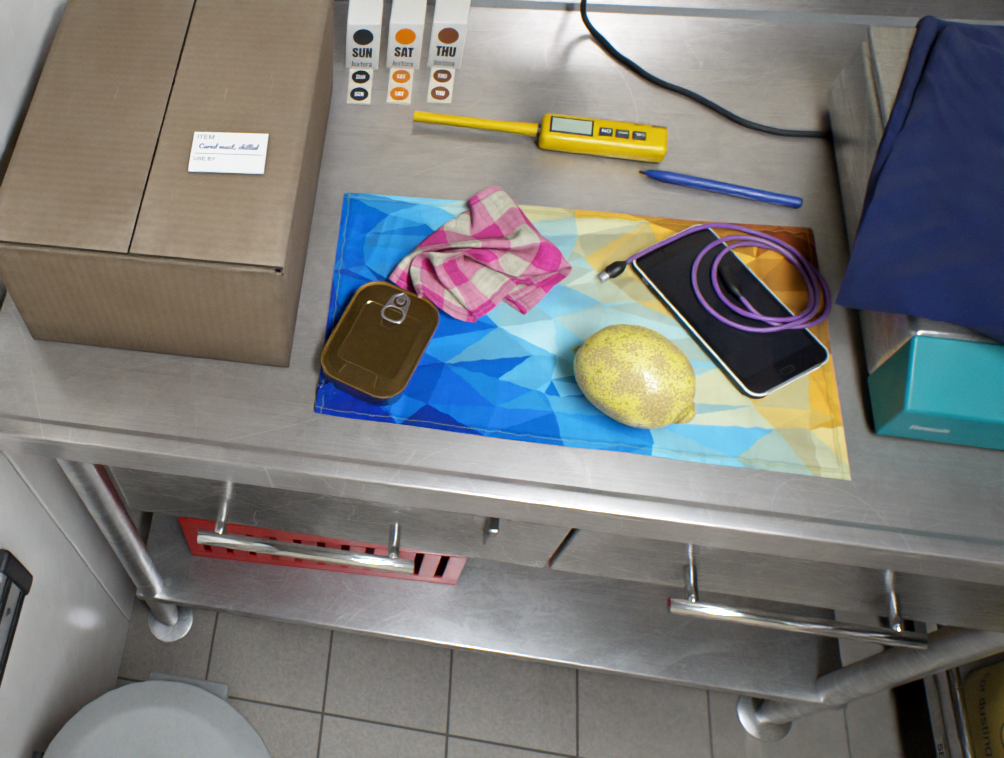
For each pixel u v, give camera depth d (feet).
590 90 3.045
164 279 2.351
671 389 2.285
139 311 2.516
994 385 2.223
